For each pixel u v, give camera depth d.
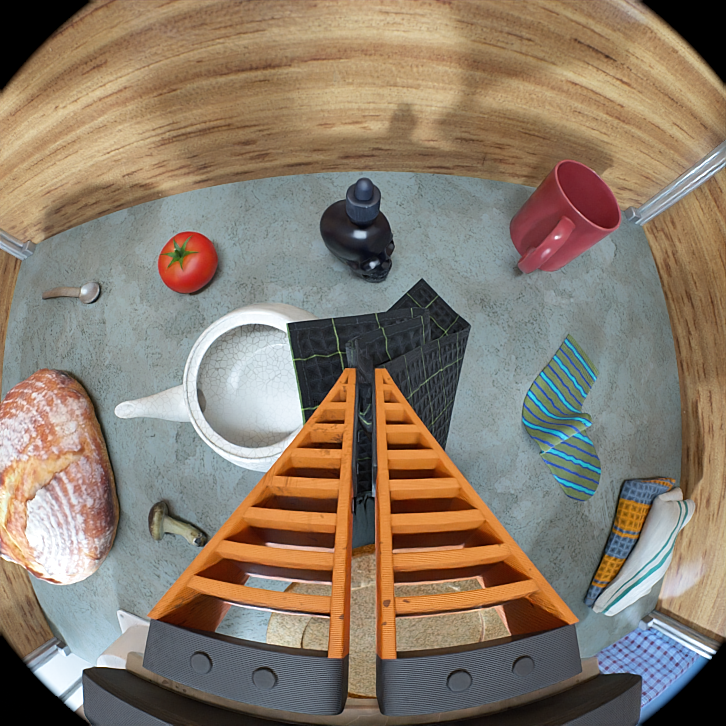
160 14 0.079
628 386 0.280
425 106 0.208
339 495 0.069
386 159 0.280
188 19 0.093
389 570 0.053
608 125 0.184
